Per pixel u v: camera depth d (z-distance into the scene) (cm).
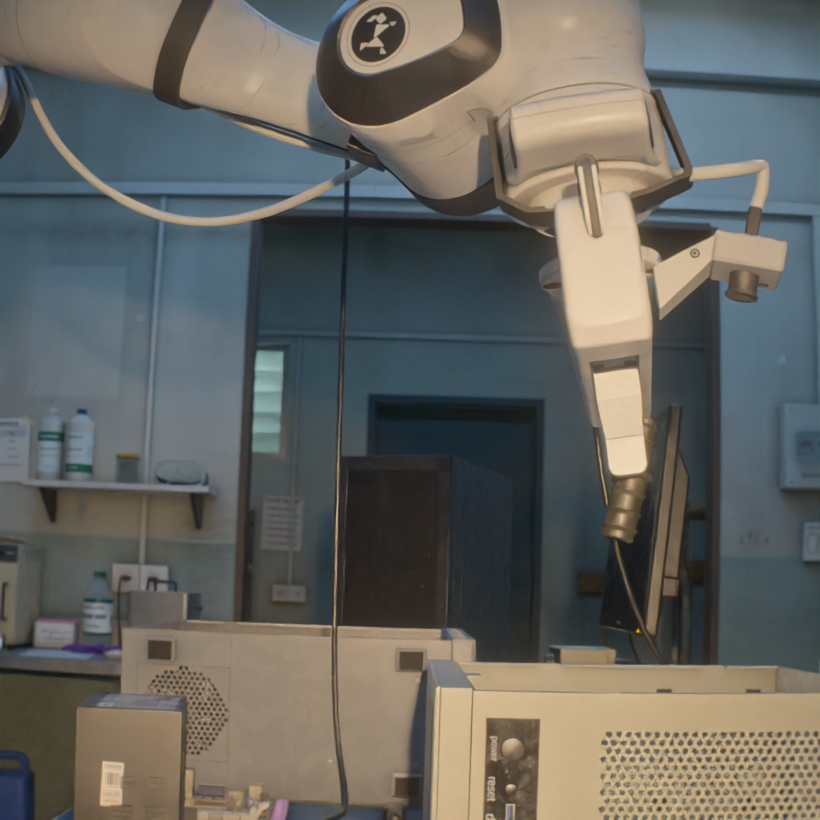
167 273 393.3
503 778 90.9
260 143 398.6
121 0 74.0
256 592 647.7
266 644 147.1
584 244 54.3
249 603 642.2
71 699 376.0
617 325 53.2
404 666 145.3
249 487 391.5
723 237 61.3
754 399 385.9
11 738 374.5
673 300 62.6
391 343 664.1
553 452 655.6
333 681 144.5
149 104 400.9
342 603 208.6
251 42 80.1
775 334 388.5
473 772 91.1
